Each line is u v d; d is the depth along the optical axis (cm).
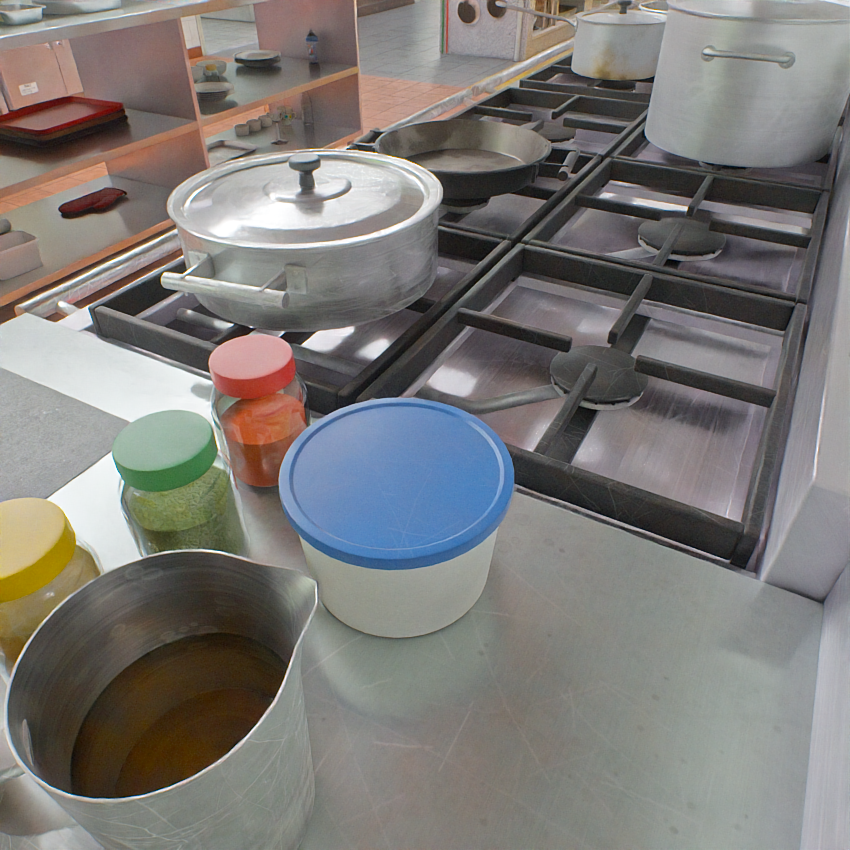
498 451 39.7
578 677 37.6
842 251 61.7
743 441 67.9
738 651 38.8
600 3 743.3
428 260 70.6
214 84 302.7
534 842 31.1
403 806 32.3
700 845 31.0
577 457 66.0
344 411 42.7
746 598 41.7
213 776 21.4
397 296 68.2
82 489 49.3
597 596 41.8
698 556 47.6
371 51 638.6
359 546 34.0
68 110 266.0
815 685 37.2
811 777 32.5
